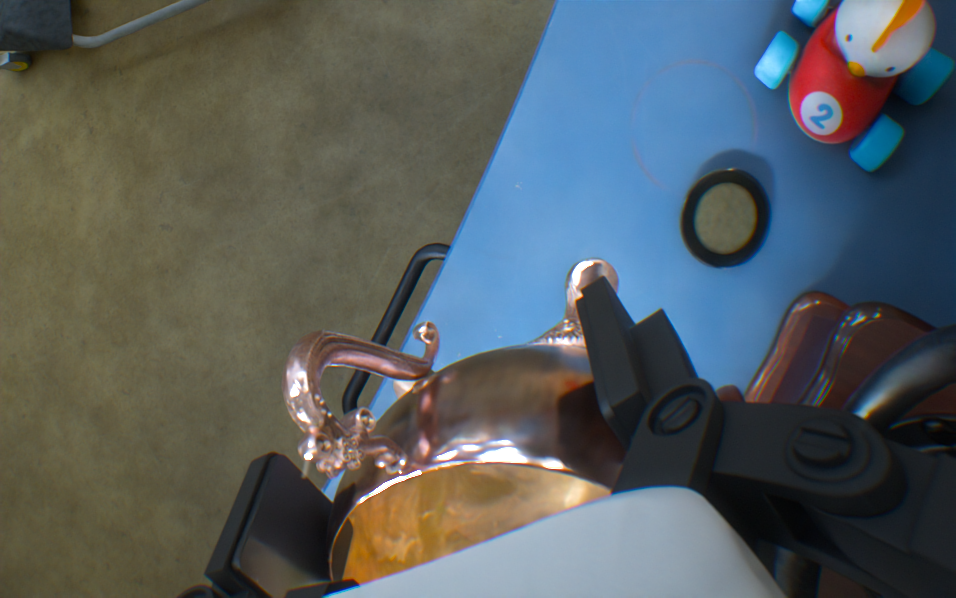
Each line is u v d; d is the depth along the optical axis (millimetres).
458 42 1401
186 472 1434
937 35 302
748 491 72
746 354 317
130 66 1747
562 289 376
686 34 375
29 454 1627
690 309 340
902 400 152
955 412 203
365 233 1396
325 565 137
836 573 206
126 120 1715
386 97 1442
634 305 355
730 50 361
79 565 1489
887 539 59
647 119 376
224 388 1446
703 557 51
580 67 401
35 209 1783
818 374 228
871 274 294
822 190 318
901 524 59
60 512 1548
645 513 59
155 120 1677
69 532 1523
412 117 1408
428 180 1365
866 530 60
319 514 148
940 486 59
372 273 1370
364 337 1345
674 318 343
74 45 1742
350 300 1376
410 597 69
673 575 51
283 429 1368
